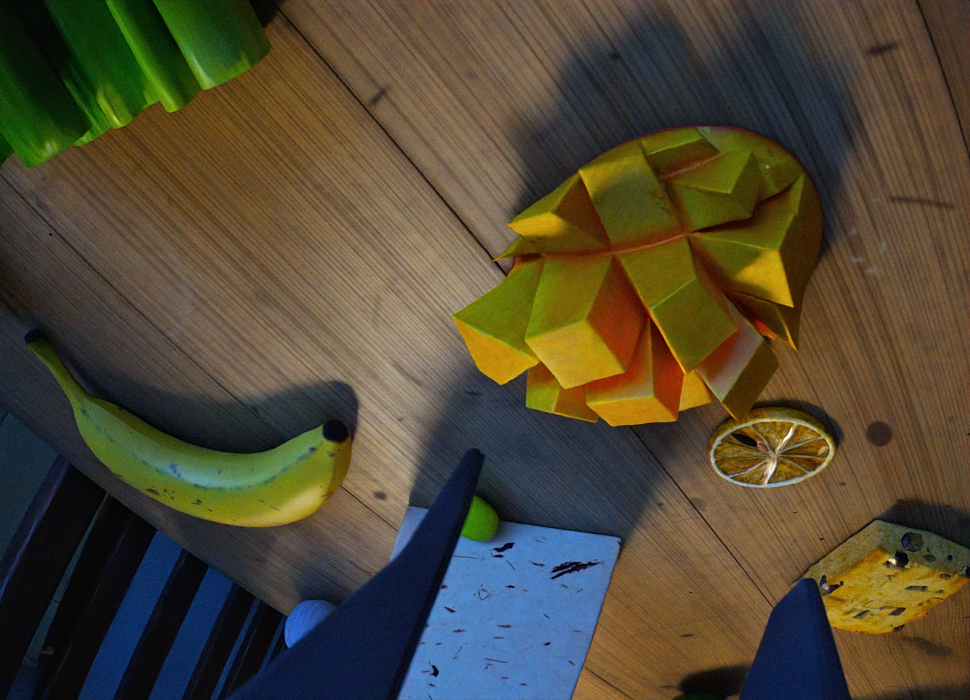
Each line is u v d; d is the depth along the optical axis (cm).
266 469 32.3
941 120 16.8
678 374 22.0
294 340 28.7
